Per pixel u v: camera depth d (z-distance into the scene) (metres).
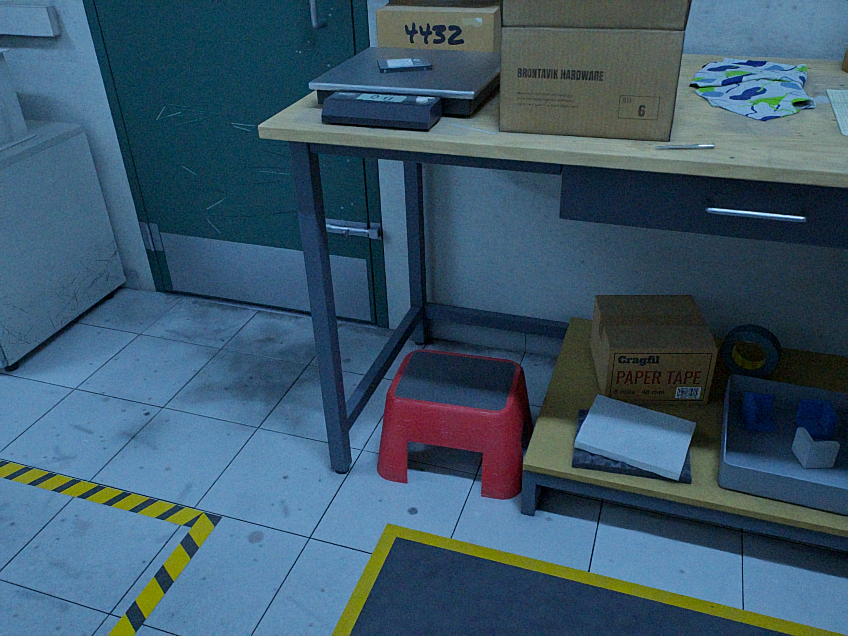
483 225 2.102
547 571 1.573
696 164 1.140
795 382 1.837
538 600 1.513
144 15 2.115
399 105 1.299
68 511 1.773
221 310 2.533
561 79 1.206
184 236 2.482
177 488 1.825
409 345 2.315
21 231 2.185
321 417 2.035
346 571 1.597
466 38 1.605
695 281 1.980
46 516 1.762
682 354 1.705
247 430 1.999
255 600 1.543
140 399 2.130
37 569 1.631
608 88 1.191
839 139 1.191
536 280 2.135
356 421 2.016
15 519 1.757
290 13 1.970
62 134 2.276
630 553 1.611
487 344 2.292
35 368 2.280
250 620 1.503
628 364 1.728
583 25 1.154
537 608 1.497
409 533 1.676
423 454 1.896
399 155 1.357
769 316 1.963
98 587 1.585
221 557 1.641
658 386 1.755
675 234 1.934
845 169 1.084
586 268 2.065
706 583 1.540
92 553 1.663
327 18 1.944
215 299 2.586
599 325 1.843
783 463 1.598
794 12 1.602
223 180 2.315
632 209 1.265
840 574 1.548
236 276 2.496
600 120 1.220
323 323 1.613
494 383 1.771
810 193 1.160
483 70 1.427
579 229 2.013
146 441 1.976
